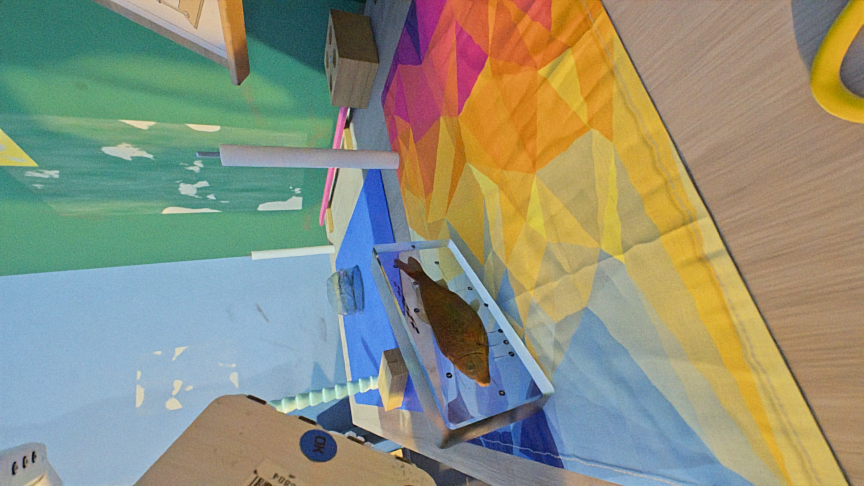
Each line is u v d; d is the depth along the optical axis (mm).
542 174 210
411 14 365
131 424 1071
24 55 502
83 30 490
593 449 191
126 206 892
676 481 151
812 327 110
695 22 132
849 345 103
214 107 666
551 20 194
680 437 148
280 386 1260
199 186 883
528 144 219
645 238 155
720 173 129
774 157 115
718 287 131
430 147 349
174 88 608
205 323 1241
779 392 117
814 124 106
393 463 117
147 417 1091
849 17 94
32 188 755
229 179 886
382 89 475
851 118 96
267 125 741
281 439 104
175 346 1184
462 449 342
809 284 110
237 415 104
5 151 649
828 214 105
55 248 1000
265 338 1297
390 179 475
